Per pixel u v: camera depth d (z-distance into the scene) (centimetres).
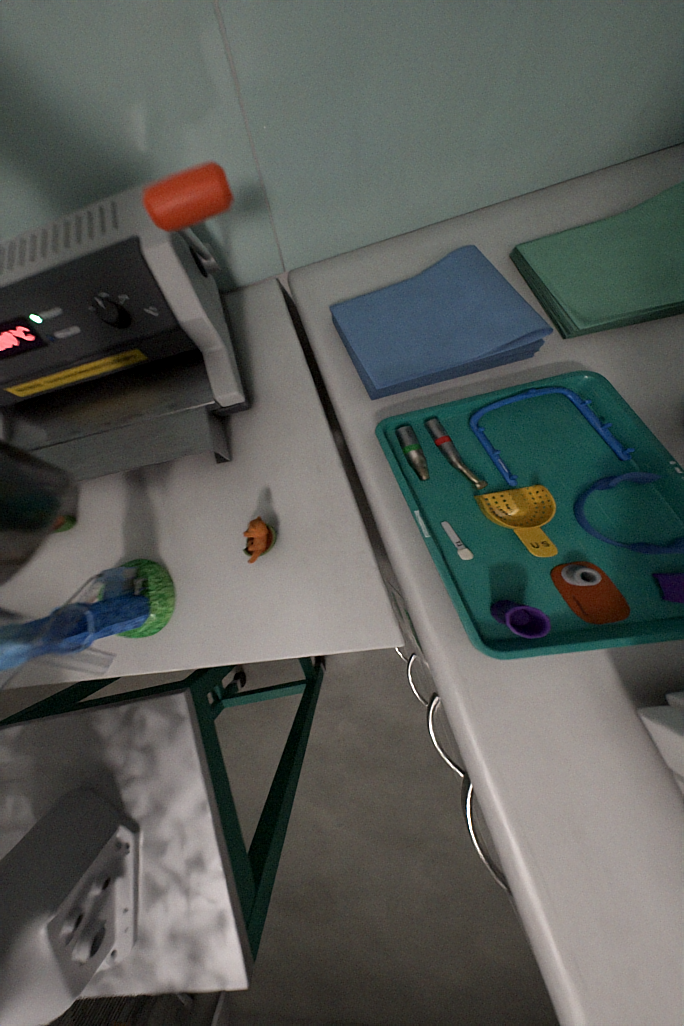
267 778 97.7
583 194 34.1
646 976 17.3
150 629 28.7
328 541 28.7
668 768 19.5
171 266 24.6
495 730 22.0
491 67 25.4
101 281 25.2
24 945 24.1
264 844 38.8
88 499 36.5
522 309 26.8
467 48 24.1
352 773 93.3
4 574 11.0
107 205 27.2
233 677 103.8
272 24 21.6
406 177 32.1
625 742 20.3
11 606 34.4
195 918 29.8
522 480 26.2
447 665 23.8
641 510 23.7
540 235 33.7
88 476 31.4
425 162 31.1
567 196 34.5
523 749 21.3
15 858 28.6
